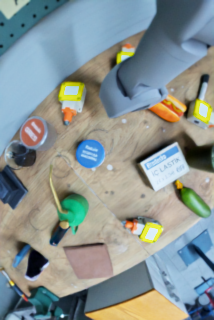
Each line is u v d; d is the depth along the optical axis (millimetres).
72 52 193
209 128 261
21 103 247
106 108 219
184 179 313
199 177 305
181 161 265
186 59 60
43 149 315
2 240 451
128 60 115
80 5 80
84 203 322
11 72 151
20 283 532
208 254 1329
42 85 242
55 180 352
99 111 290
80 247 397
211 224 1212
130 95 155
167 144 294
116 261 408
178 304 681
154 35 53
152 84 118
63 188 356
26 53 133
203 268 1403
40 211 386
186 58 59
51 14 80
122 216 361
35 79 210
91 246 390
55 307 495
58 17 91
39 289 498
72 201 294
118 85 161
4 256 482
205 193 314
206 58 186
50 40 134
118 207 355
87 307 762
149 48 68
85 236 392
